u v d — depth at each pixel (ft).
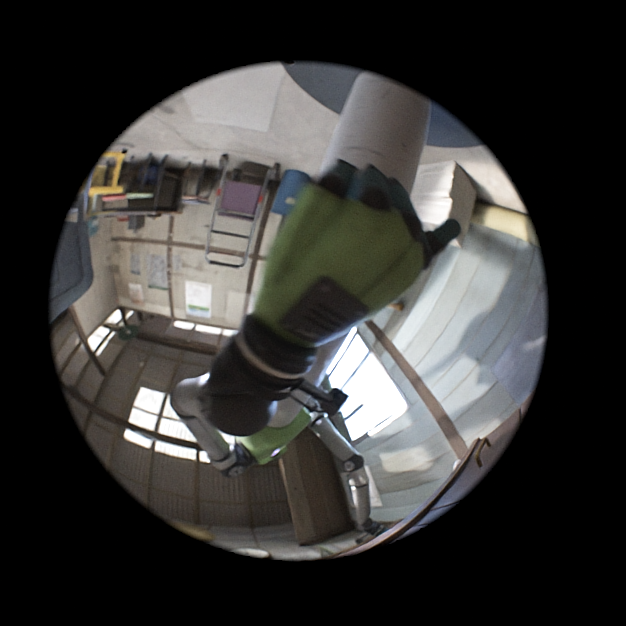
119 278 4.741
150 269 5.095
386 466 1.950
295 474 2.968
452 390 1.488
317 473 3.086
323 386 5.178
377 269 0.201
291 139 1.740
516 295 0.771
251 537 1.369
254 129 1.498
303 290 0.242
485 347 1.165
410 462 1.569
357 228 0.177
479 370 1.174
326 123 1.144
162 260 5.082
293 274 0.243
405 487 1.332
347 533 1.271
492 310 1.129
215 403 0.323
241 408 0.331
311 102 0.790
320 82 0.331
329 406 0.495
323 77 0.279
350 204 0.175
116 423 2.705
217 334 10.165
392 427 2.274
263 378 0.290
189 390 0.509
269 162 2.966
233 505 2.809
